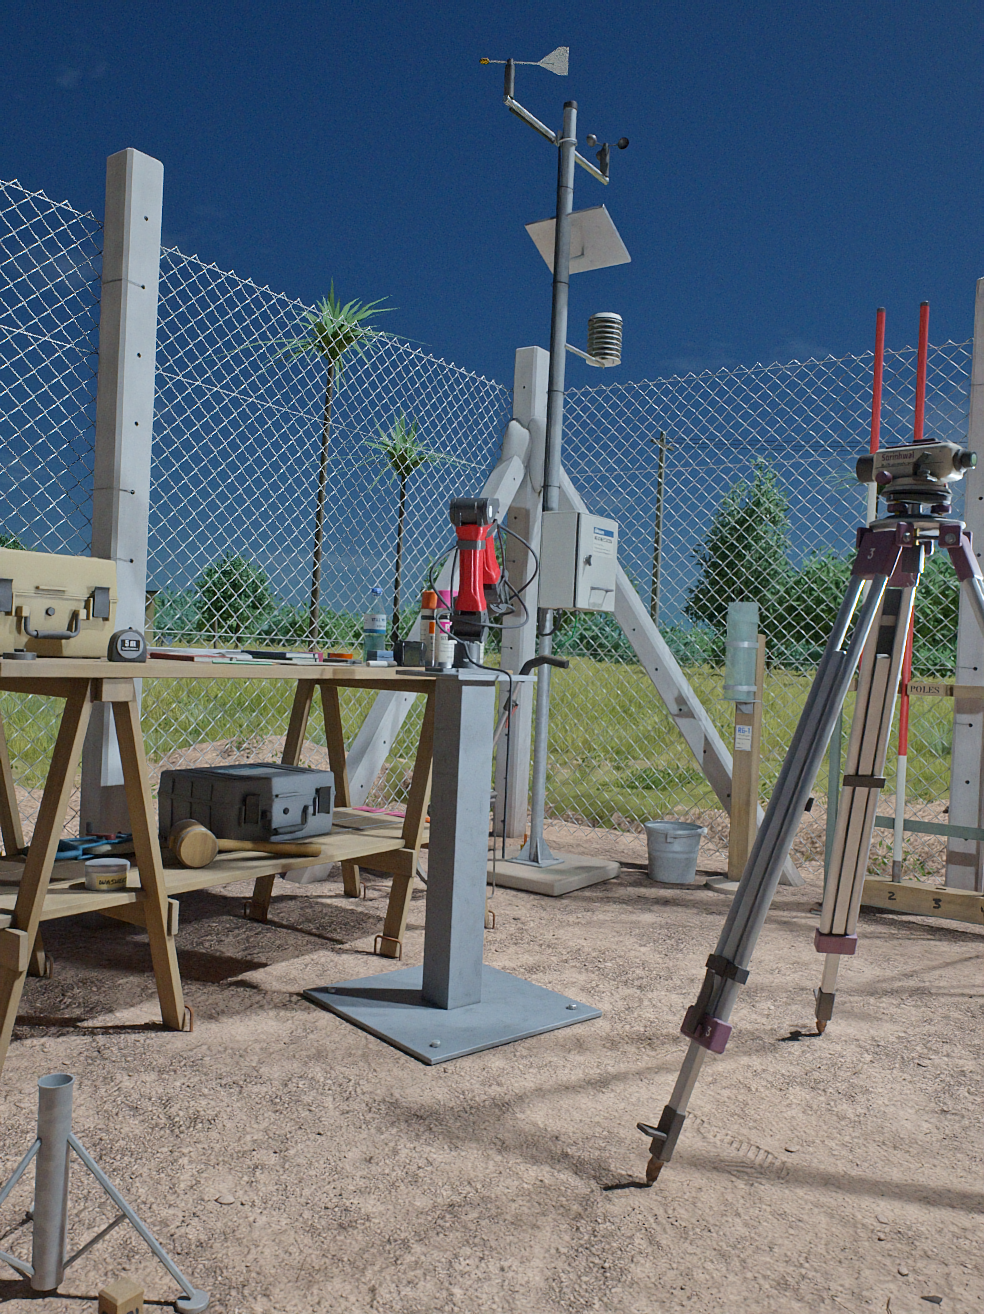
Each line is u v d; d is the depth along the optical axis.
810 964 2.893
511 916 3.265
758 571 47.059
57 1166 1.297
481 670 2.398
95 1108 1.820
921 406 3.409
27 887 1.924
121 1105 1.834
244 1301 1.309
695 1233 1.511
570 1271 1.404
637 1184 1.643
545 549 3.701
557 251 3.833
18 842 2.424
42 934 2.841
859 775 2.089
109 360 2.924
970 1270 1.449
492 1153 1.723
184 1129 1.758
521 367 4.636
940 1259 1.473
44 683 2.088
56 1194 1.297
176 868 2.360
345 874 3.413
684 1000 2.539
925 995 2.664
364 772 3.803
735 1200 1.608
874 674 2.007
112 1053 2.061
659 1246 1.473
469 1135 1.783
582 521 3.620
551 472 3.824
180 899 3.287
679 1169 1.698
